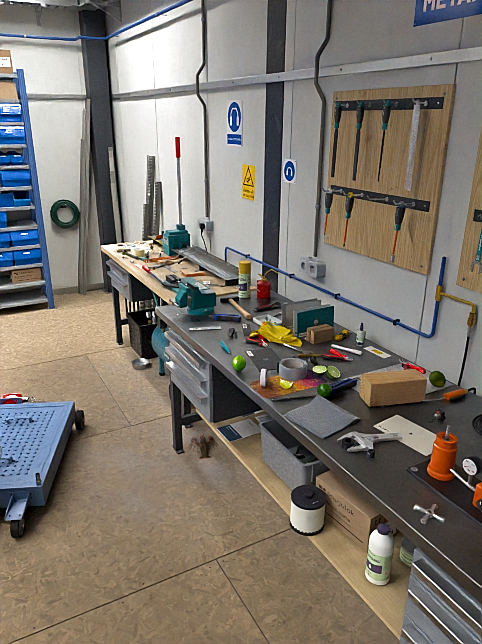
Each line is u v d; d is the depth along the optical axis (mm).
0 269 4979
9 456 2658
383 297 2302
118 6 4593
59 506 2621
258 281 2945
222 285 3211
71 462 2956
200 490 2737
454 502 1348
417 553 1336
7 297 5326
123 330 4800
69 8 4792
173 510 2597
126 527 2488
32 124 5113
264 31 2752
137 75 4524
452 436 1428
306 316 2328
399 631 1736
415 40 1923
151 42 4125
